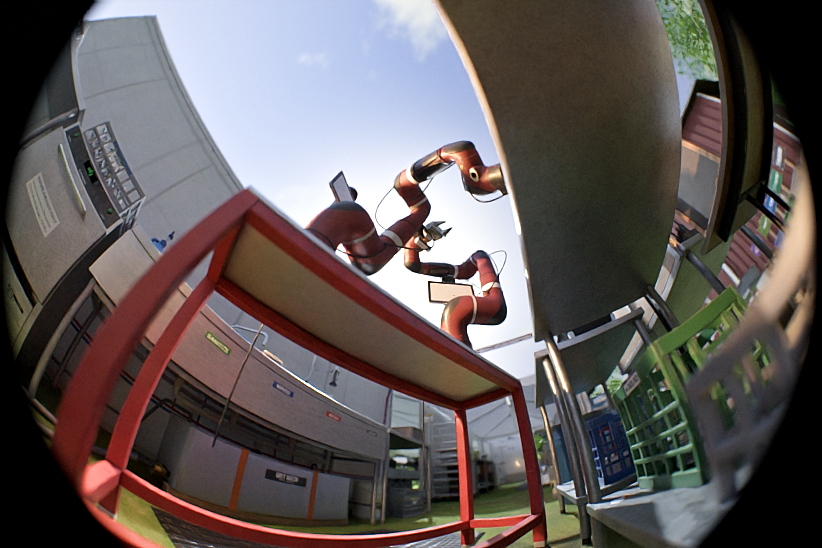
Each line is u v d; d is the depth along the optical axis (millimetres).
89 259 336
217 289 496
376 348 673
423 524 1100
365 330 619
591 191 454
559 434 1271
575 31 242
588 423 637
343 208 711
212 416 827
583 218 499
